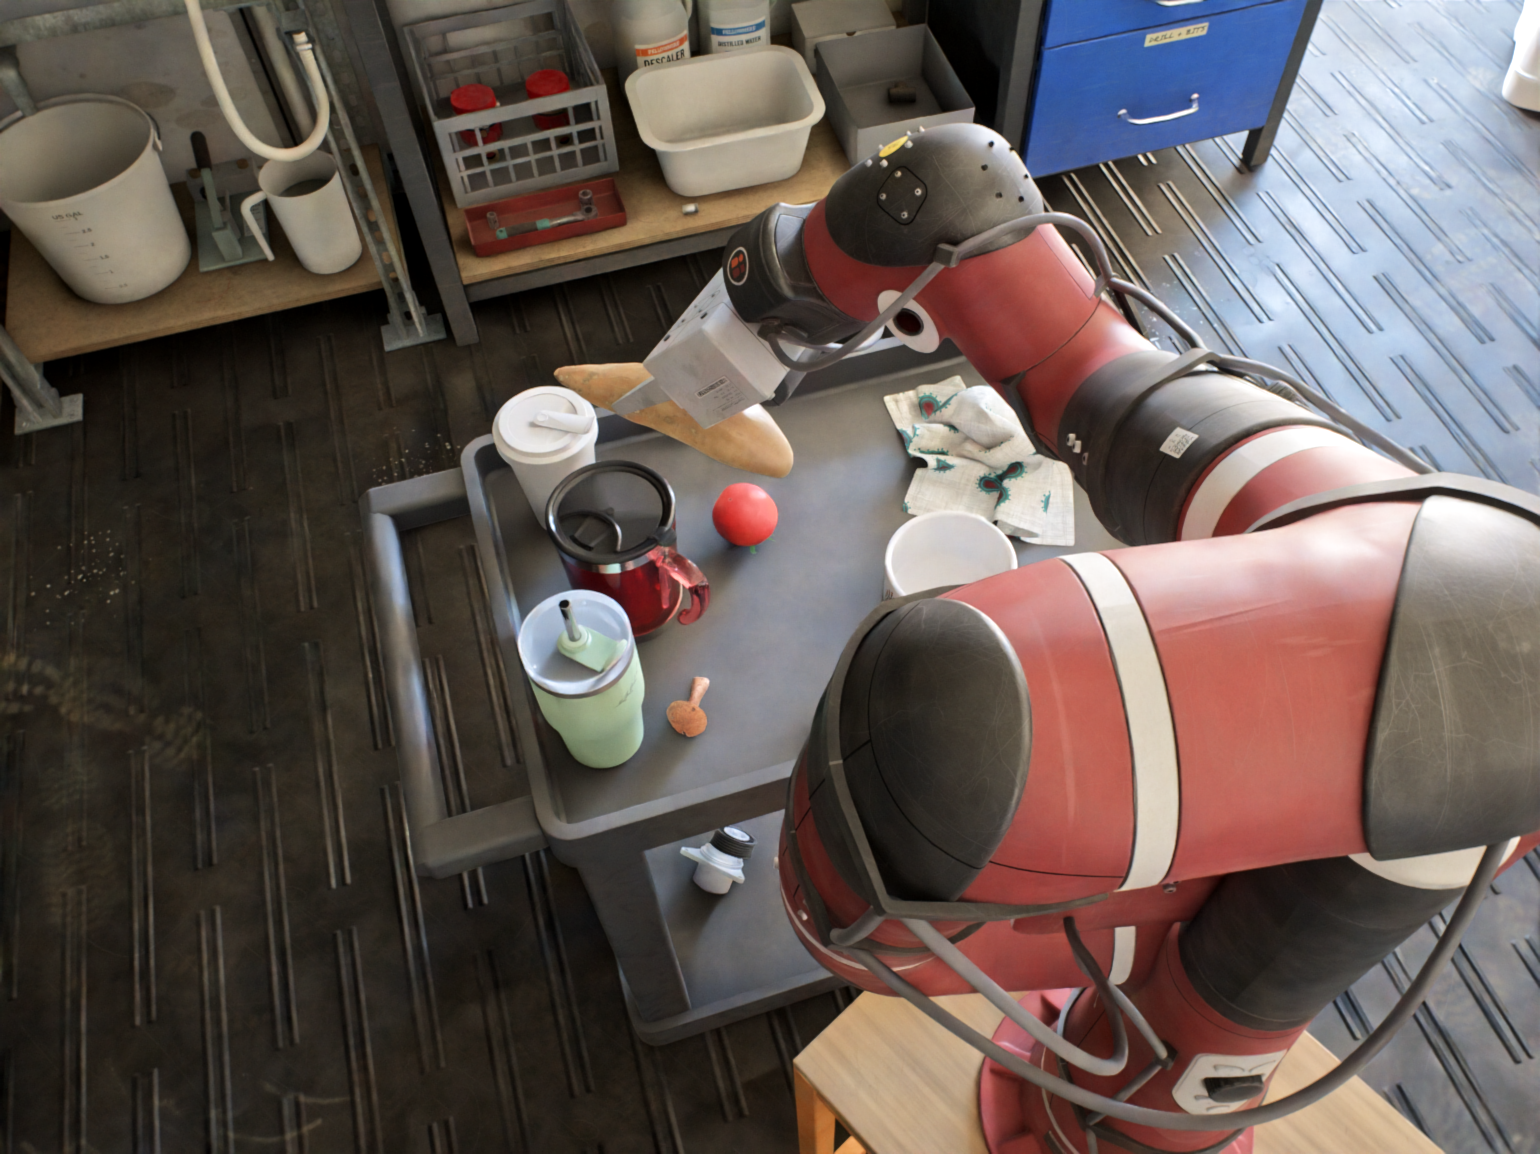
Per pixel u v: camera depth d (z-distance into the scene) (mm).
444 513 1271
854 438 1332
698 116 2591
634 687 1032
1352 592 355
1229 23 2439
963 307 710
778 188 2521
